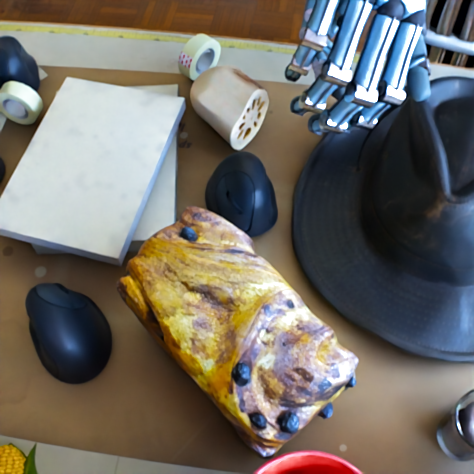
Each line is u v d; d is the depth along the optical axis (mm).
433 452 535
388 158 608
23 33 811
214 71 680
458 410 533
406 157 590
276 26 1903
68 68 773
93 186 632
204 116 689
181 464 531
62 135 666
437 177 526
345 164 689
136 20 1921
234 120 662
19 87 685
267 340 446
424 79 446
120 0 1973
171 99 691
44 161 649
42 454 534
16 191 629
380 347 587
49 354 538
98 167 644
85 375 557
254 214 612
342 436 544
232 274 468
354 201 650
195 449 538
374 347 587
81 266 630
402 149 598
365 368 576
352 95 436
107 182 634
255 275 470
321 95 448
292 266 631
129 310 606
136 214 616
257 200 603
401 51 436
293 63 443
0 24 821
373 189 617
